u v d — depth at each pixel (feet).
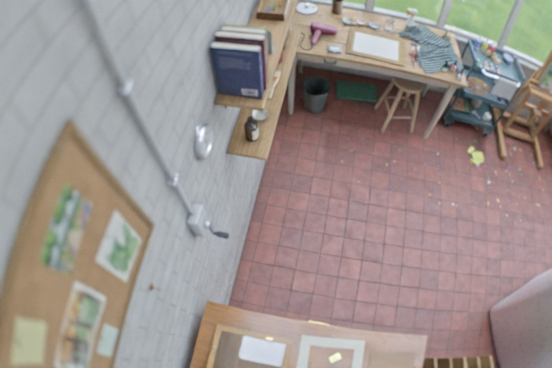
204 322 4.762
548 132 9.739
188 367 4.932
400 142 9.531
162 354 3.723
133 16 2.082
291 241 8.252
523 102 8.173
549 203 8.395
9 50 1.095
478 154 9.191
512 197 8.577
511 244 7.896
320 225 8.426
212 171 4.732
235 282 7.804
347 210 8.593
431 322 7.134
